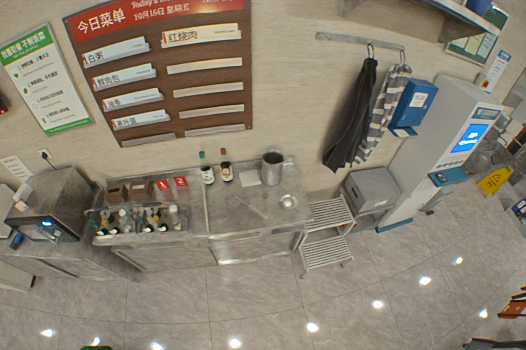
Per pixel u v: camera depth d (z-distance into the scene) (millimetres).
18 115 647
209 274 1630
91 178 1133
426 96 982
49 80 603
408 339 1160
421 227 1910
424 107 1048
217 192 1204
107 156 1038
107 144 977
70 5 437
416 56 880
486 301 1204
